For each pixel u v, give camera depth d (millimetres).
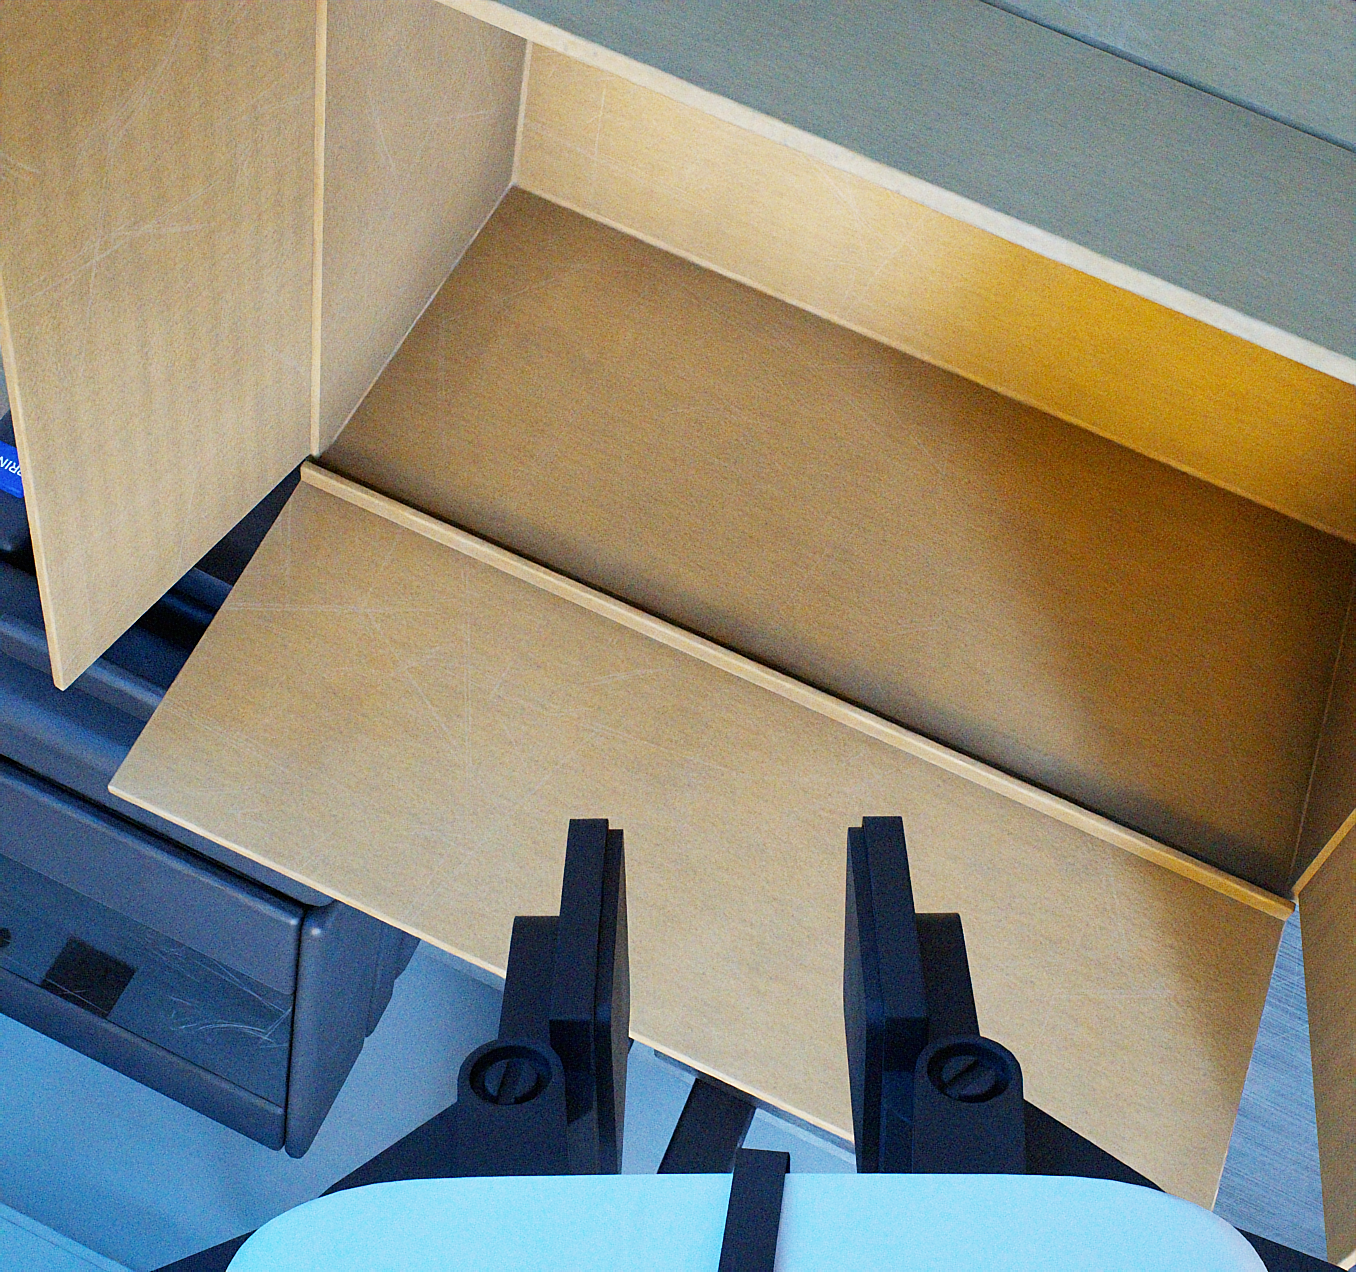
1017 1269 177
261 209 428
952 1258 178
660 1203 184
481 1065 223
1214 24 353
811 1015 458
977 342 563
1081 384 560
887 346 575
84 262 379
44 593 431
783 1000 459
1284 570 551
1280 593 546
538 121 568
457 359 544
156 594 476
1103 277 260
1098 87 322
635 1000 454
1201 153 310
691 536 522
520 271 567
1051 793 495
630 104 551
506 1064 221
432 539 509
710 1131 853
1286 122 341
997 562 535
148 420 431
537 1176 187
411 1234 181
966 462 554
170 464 449
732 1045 452
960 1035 223
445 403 534
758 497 533
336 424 518
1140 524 552
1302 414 538
